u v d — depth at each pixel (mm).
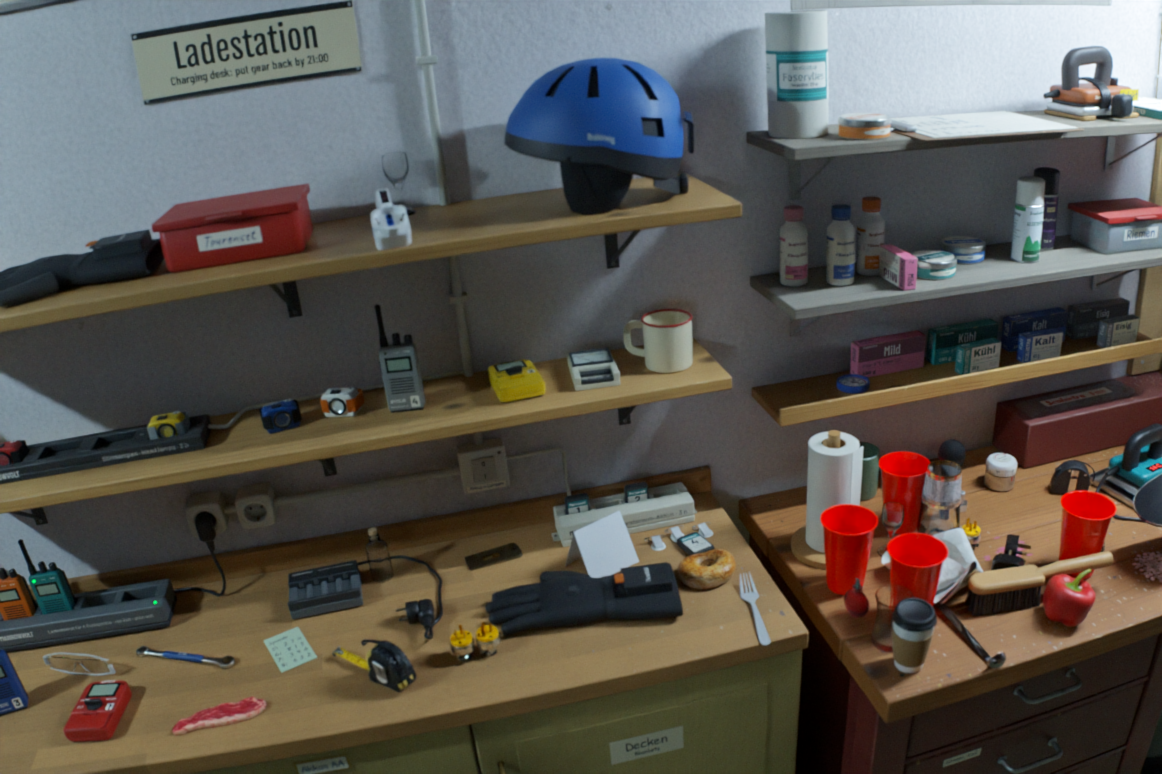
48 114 1259
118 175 1323
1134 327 1778
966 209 1700
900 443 1881
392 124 1399
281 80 1328
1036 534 1622
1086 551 1452
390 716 1279
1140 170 1762
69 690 1346
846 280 1552
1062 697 1476
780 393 1701
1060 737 1525
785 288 1568
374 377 1557
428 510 1682
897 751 1408
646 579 1454
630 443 1727
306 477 1599
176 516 1567
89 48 1239
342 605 1510
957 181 1671
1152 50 1658
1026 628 1391
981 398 1888
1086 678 1473
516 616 1445
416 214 1407
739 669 1402
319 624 1486
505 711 1306
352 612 1512
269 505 1551
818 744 1695
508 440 1664
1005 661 1329
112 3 1223
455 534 1692
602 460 1727
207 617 1516
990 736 1463
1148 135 1734
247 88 1323
